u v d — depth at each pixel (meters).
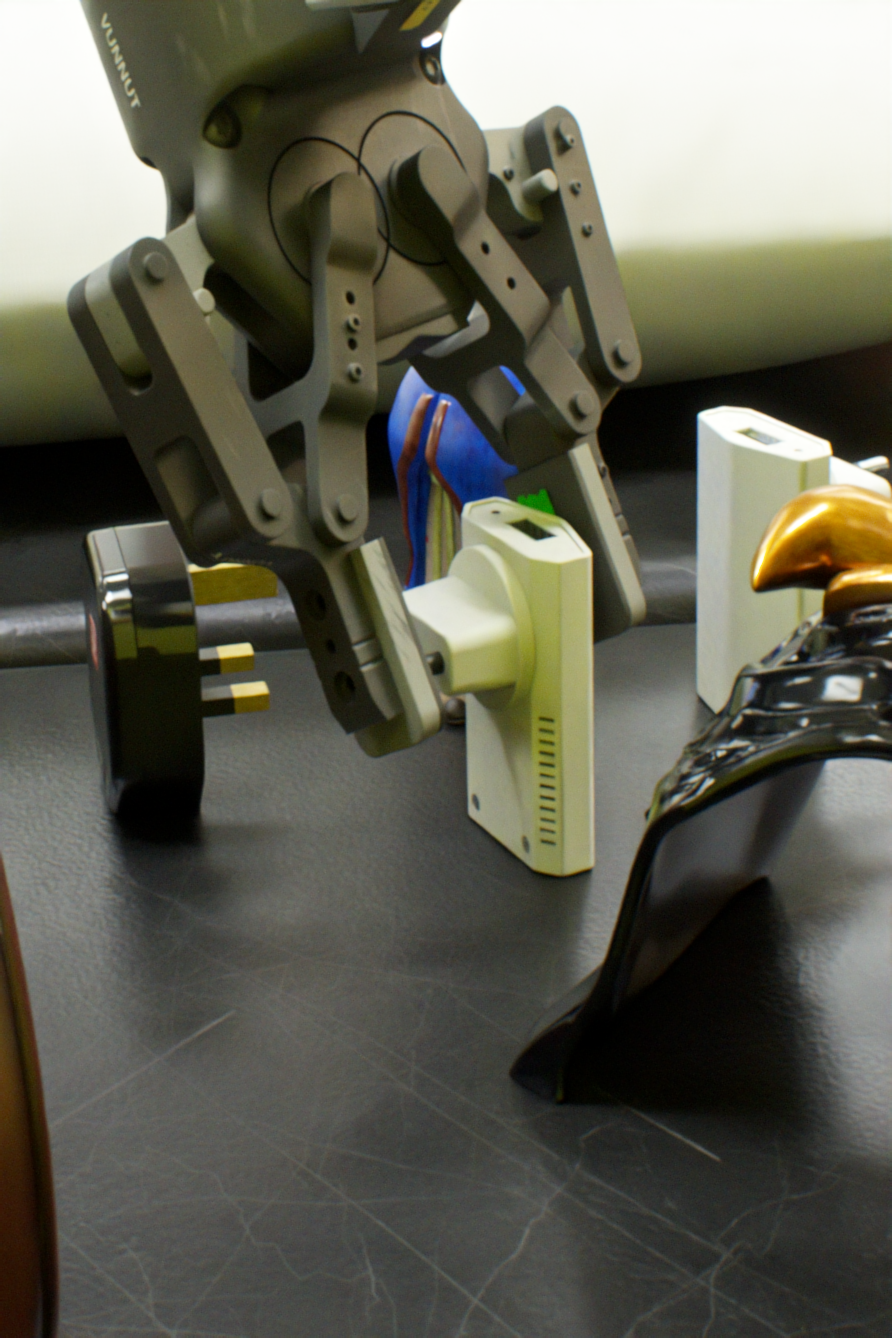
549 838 0.528
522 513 0.539
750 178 0.745
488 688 0.517
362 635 0.488
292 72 0.491
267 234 0.495
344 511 0.485
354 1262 0.412
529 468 0.540
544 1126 0.445
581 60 0.764
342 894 0.528
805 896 0.516
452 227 0.514
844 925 0.504
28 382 0.745
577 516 0.530
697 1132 0.441
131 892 0.535
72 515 0.756
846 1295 0.397
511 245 0.560
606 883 0.526
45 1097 0.463
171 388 0.475
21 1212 0.352
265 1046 0.475
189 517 0.489
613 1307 0.398
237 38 0.489
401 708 0.489
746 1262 0.406
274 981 0.497
